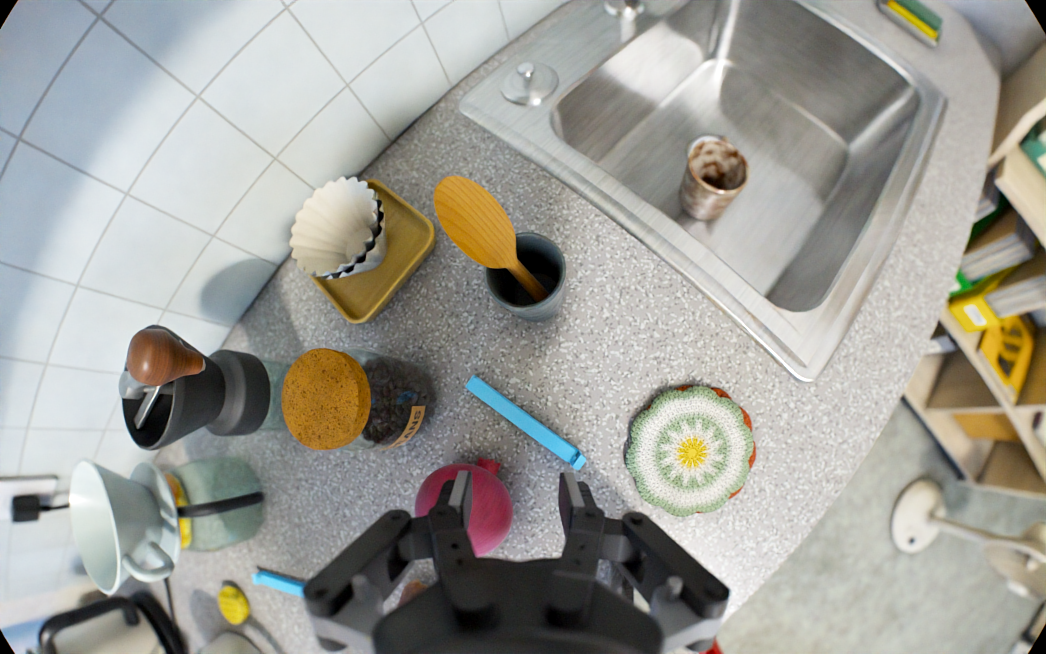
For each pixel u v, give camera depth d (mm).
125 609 279
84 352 232
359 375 222
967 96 278
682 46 452
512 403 314
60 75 107
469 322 339
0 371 153
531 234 268
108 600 260
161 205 234
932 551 814
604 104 434
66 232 170
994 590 668
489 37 374
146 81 162
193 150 229
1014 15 205
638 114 513
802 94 469
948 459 868
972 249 469
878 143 388
